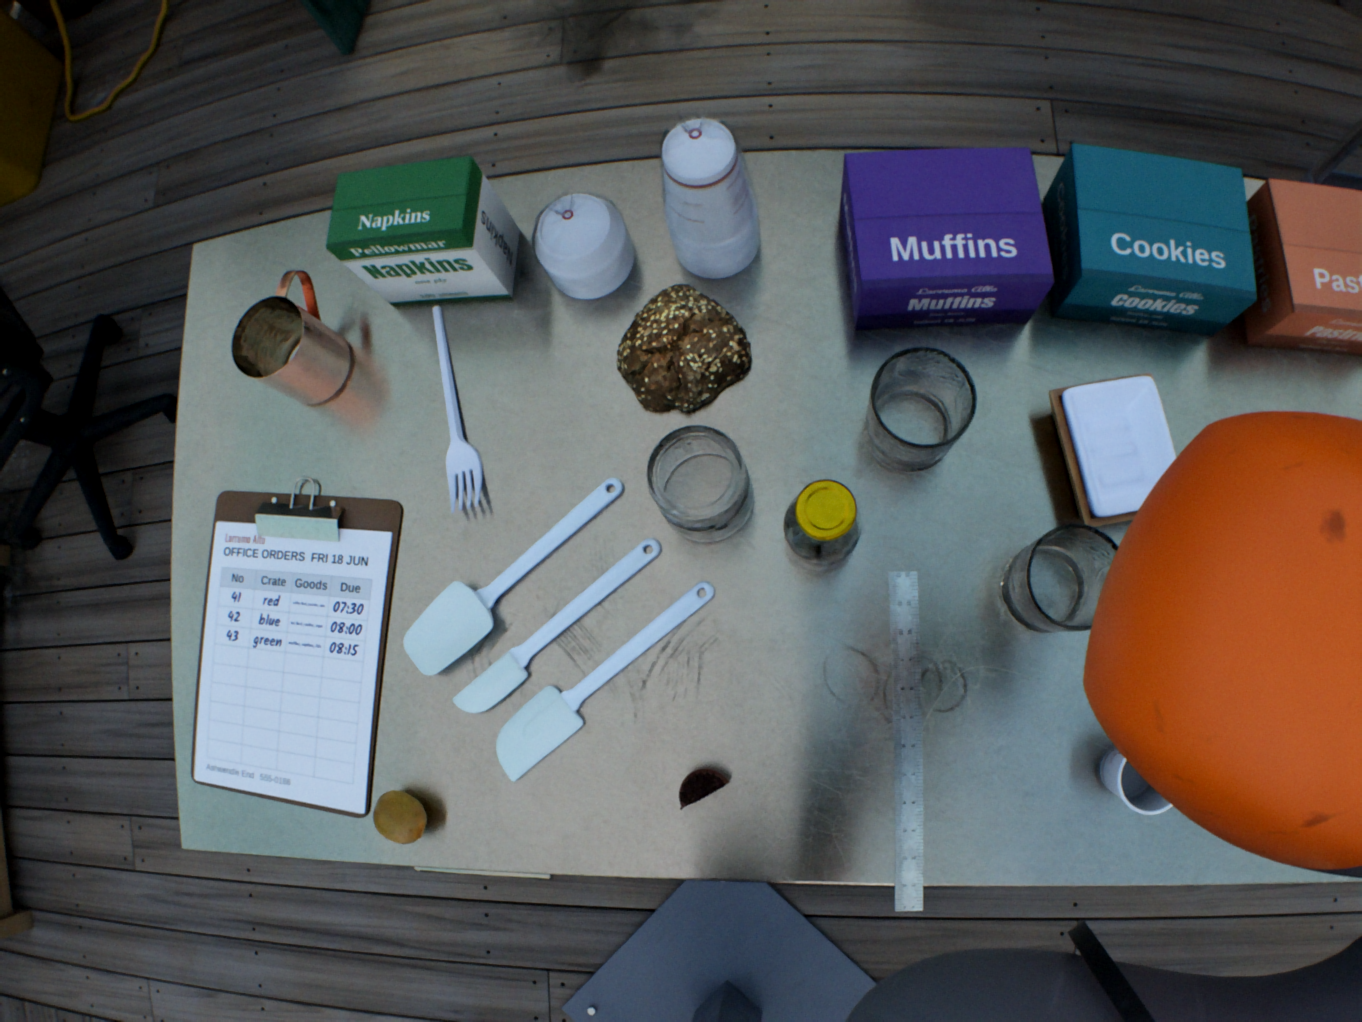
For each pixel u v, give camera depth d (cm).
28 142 163.7
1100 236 55.9
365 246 60.7
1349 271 52.6
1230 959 148.2
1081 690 67.8
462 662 75.7
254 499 77.1
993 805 69.9
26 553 181.0
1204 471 16.9
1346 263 52.5
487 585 74.6
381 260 63.4
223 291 76.0
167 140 165.2
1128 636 18.4
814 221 67.1
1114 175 55.0
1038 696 68.5
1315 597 14.7
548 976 169.9
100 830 184.2
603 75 149.2
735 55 144.9
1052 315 64.9
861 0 139.5
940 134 141.0
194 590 79.4
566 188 70.0
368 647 76.5
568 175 69.8
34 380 121.3
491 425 73.2
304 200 161.4
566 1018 169.6
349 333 74.4
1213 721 16.8
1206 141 132.1
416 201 59.2
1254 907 146.6
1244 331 62.2
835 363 68.2
